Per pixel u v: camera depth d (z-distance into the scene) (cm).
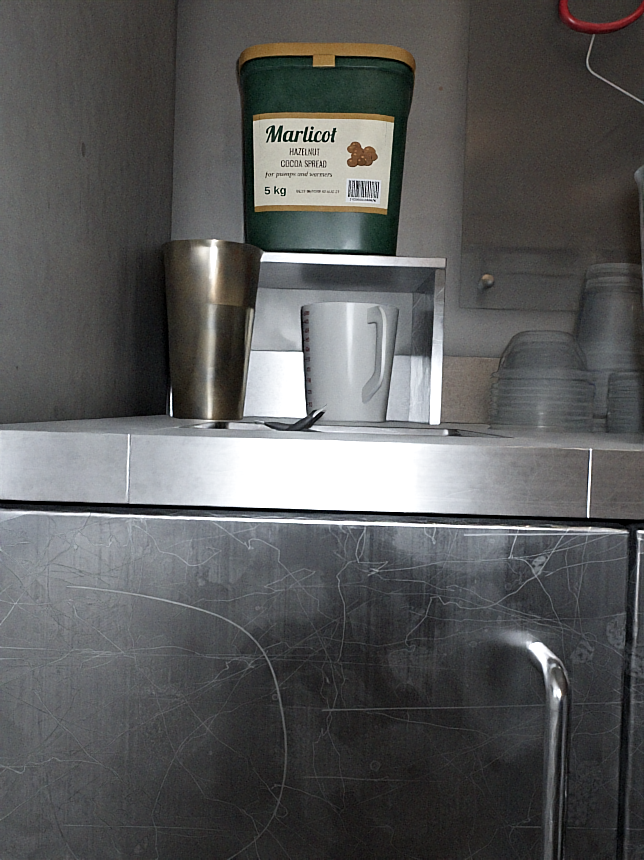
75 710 41.4
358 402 95.1
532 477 41.1
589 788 41.8
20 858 41.5
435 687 41.5
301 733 41.5
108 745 41.4
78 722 41.4
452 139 111.2
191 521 41.2
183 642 41.3
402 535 41.3
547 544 41.4
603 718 41.7
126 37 81.9
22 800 41.4
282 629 41.4
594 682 41.6
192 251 79.7
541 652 40.1
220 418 81.6
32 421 57.6
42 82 57.5
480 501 41.1
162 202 104.0
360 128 88.9
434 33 110.9
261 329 111.6
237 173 111.0
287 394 110.3
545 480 41.1
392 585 41.4
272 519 41.3
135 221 88.7
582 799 41.8
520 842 41.8
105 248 76.3
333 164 89.3
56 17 60.0
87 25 68.1
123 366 85.2
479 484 41.1
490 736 41.6
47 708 41.3
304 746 41.5
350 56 88.5
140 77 88.9
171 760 41.5
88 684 41.3
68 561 41.2
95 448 40.9
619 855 42.5
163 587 41.3
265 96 89.6
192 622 41.3
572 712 41.6
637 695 41.7
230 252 80.1
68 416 66.2
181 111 110.7
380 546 41.3
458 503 41.1
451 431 75.8
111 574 41.2
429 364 92.6
